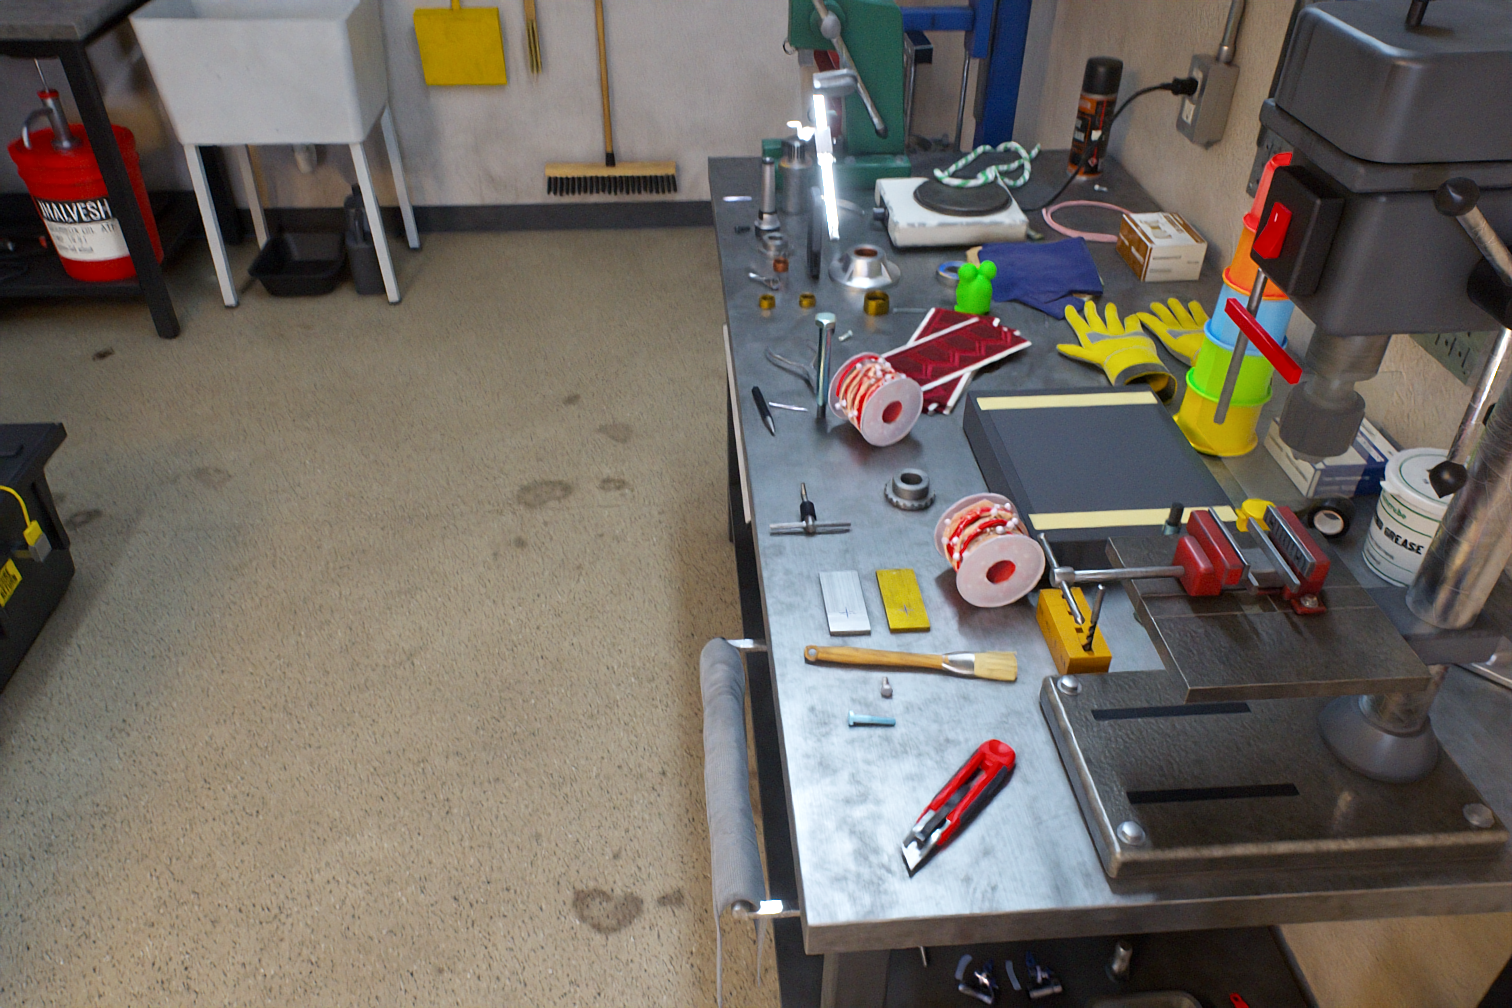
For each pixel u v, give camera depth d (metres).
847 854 0.920
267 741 2.183
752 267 1.803
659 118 3.926
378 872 1.952
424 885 1.931
